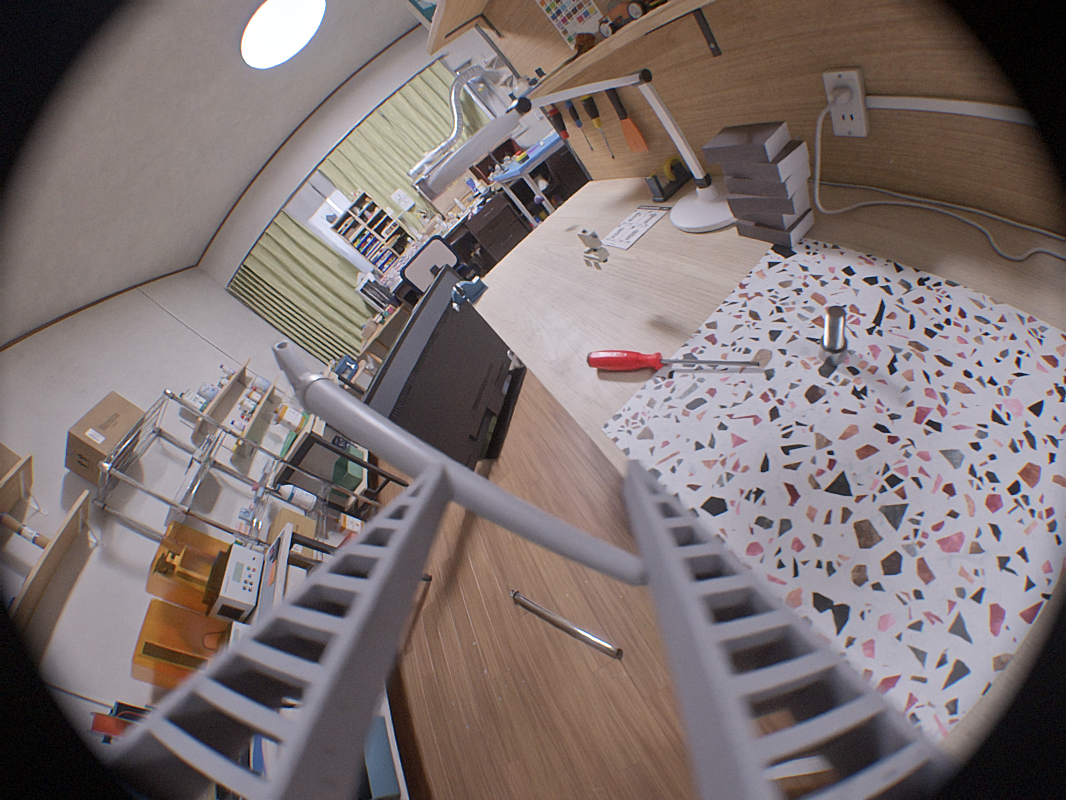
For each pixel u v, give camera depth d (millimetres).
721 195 473
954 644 84
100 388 842
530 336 634
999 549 88
